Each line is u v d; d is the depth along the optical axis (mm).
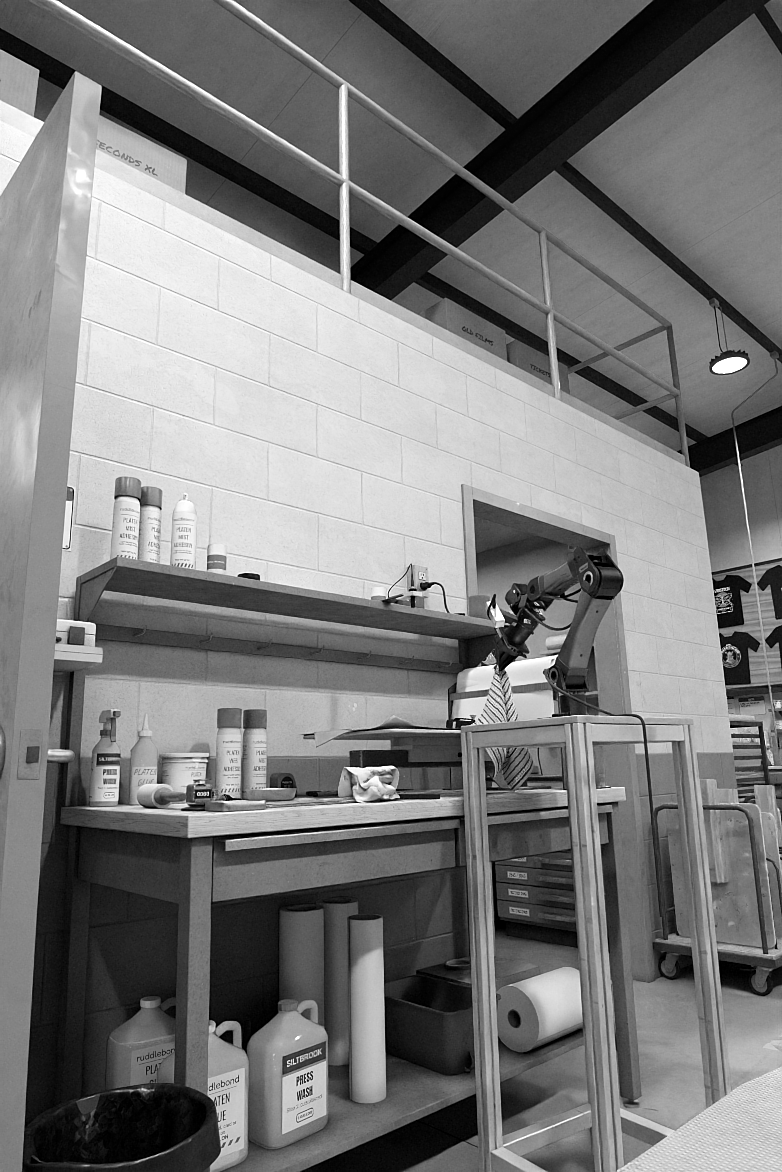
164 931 1980
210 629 2239
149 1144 1212
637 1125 1763
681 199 6219
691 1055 2527
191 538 2026
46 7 2297
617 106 4651
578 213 6279
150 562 1854
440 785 2755
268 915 2192
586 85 4843
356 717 2550
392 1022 2074
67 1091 1688
